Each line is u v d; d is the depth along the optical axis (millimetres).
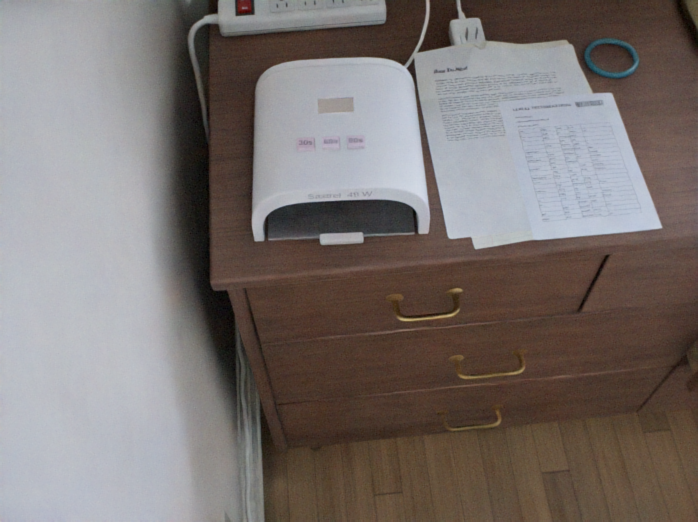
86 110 634
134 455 686
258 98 916
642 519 1541
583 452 1612
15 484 428
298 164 832
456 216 906
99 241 637
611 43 1044
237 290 927
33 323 476
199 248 1172
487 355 1167
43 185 516
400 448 1622
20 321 456
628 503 1558
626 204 910
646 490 1570
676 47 1043
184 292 1010
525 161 945
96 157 651
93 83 663
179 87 1122
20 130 484
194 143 1219
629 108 989
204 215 1257
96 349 601
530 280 978
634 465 1597
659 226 893
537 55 1034
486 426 1343
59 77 571
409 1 1097
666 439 1624
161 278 872
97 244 630
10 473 423
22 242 470
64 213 554
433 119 983
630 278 1000
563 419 1460
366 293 965
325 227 898
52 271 519
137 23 868
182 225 1041
